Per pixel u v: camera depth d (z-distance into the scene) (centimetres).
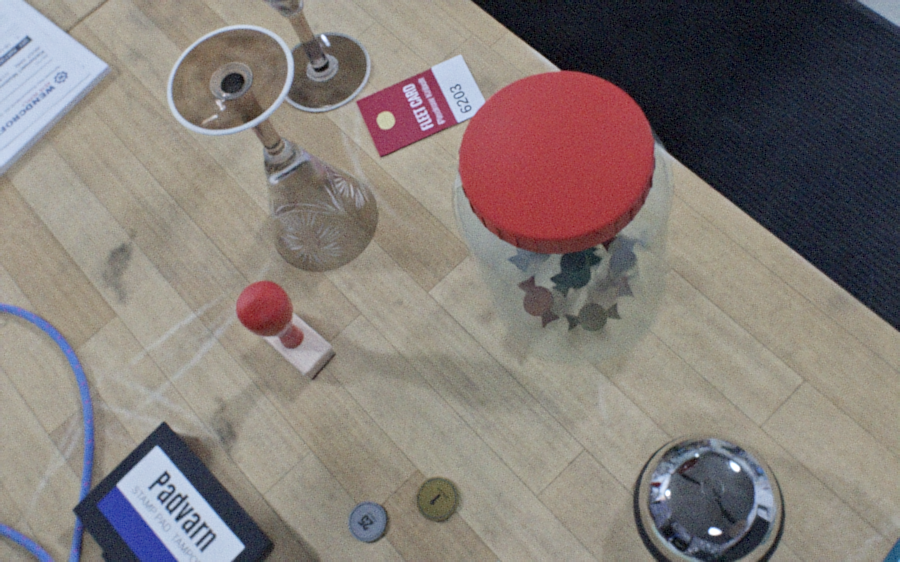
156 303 70.3
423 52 76.1
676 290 64.5
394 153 72.6
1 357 70.5
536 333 64.8
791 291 63.3
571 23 191.4
